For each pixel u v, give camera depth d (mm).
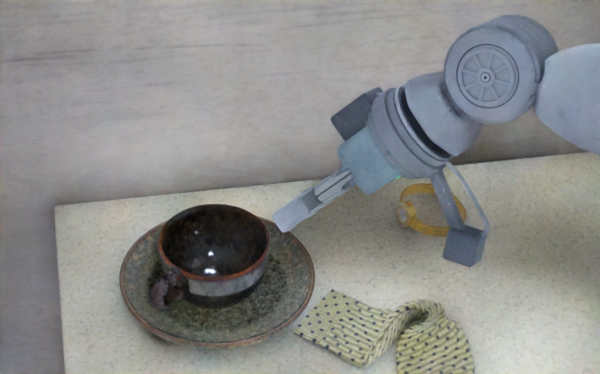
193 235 993
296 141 1088
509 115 793
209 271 991
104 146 1048
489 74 783
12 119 1011
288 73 1038
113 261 1018
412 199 1096
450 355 941
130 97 1021
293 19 1004
